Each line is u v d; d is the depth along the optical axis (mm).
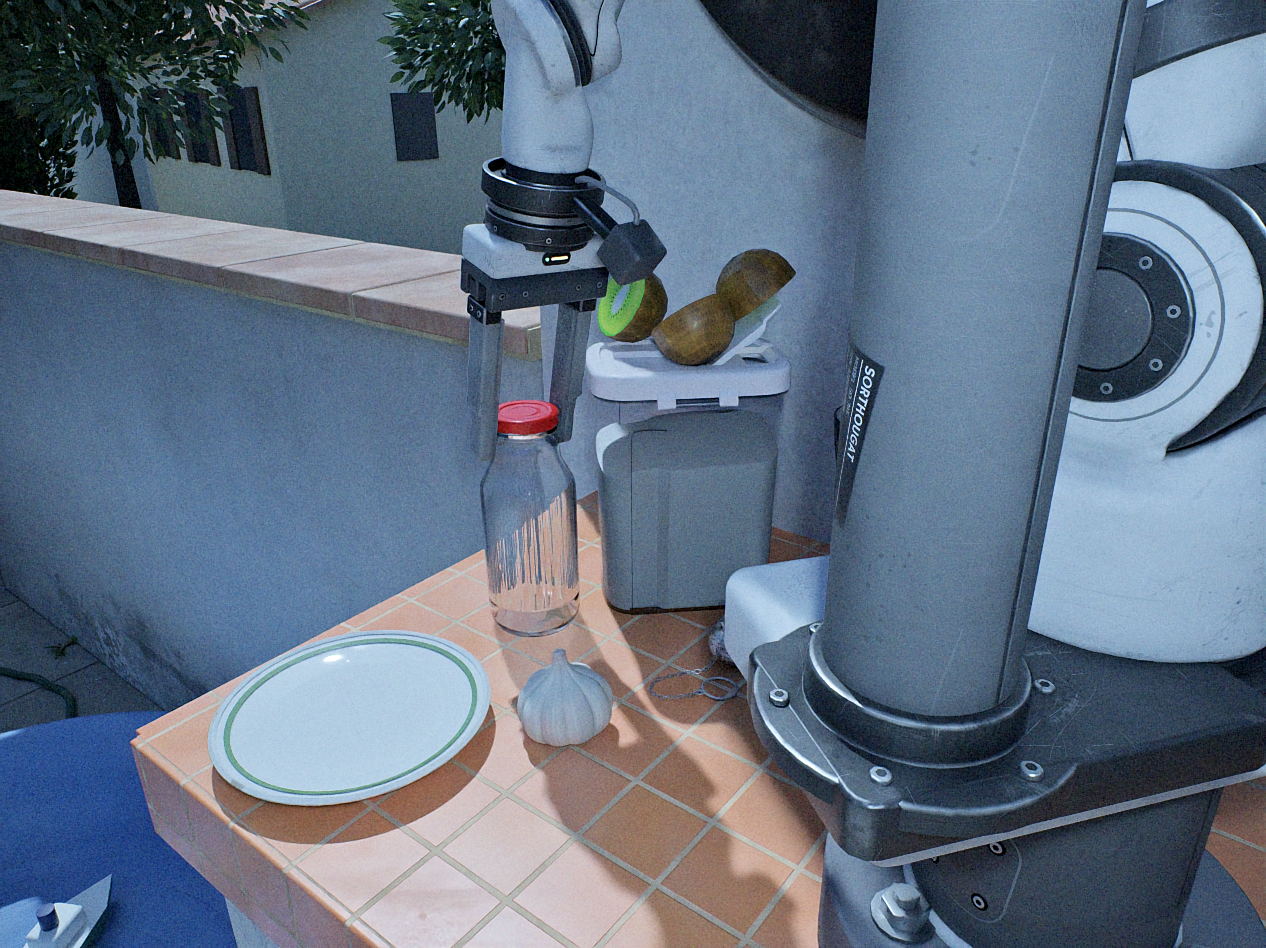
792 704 253
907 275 194
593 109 762
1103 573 265
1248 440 251
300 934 459
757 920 415
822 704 245
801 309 702
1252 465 252
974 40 171
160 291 1342
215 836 493
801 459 745
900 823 221
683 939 407
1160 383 246
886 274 198
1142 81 241
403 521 1138
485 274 512
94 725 1528
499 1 455
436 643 597
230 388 1304
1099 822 298
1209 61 232
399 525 1146
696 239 740
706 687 576
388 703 550
